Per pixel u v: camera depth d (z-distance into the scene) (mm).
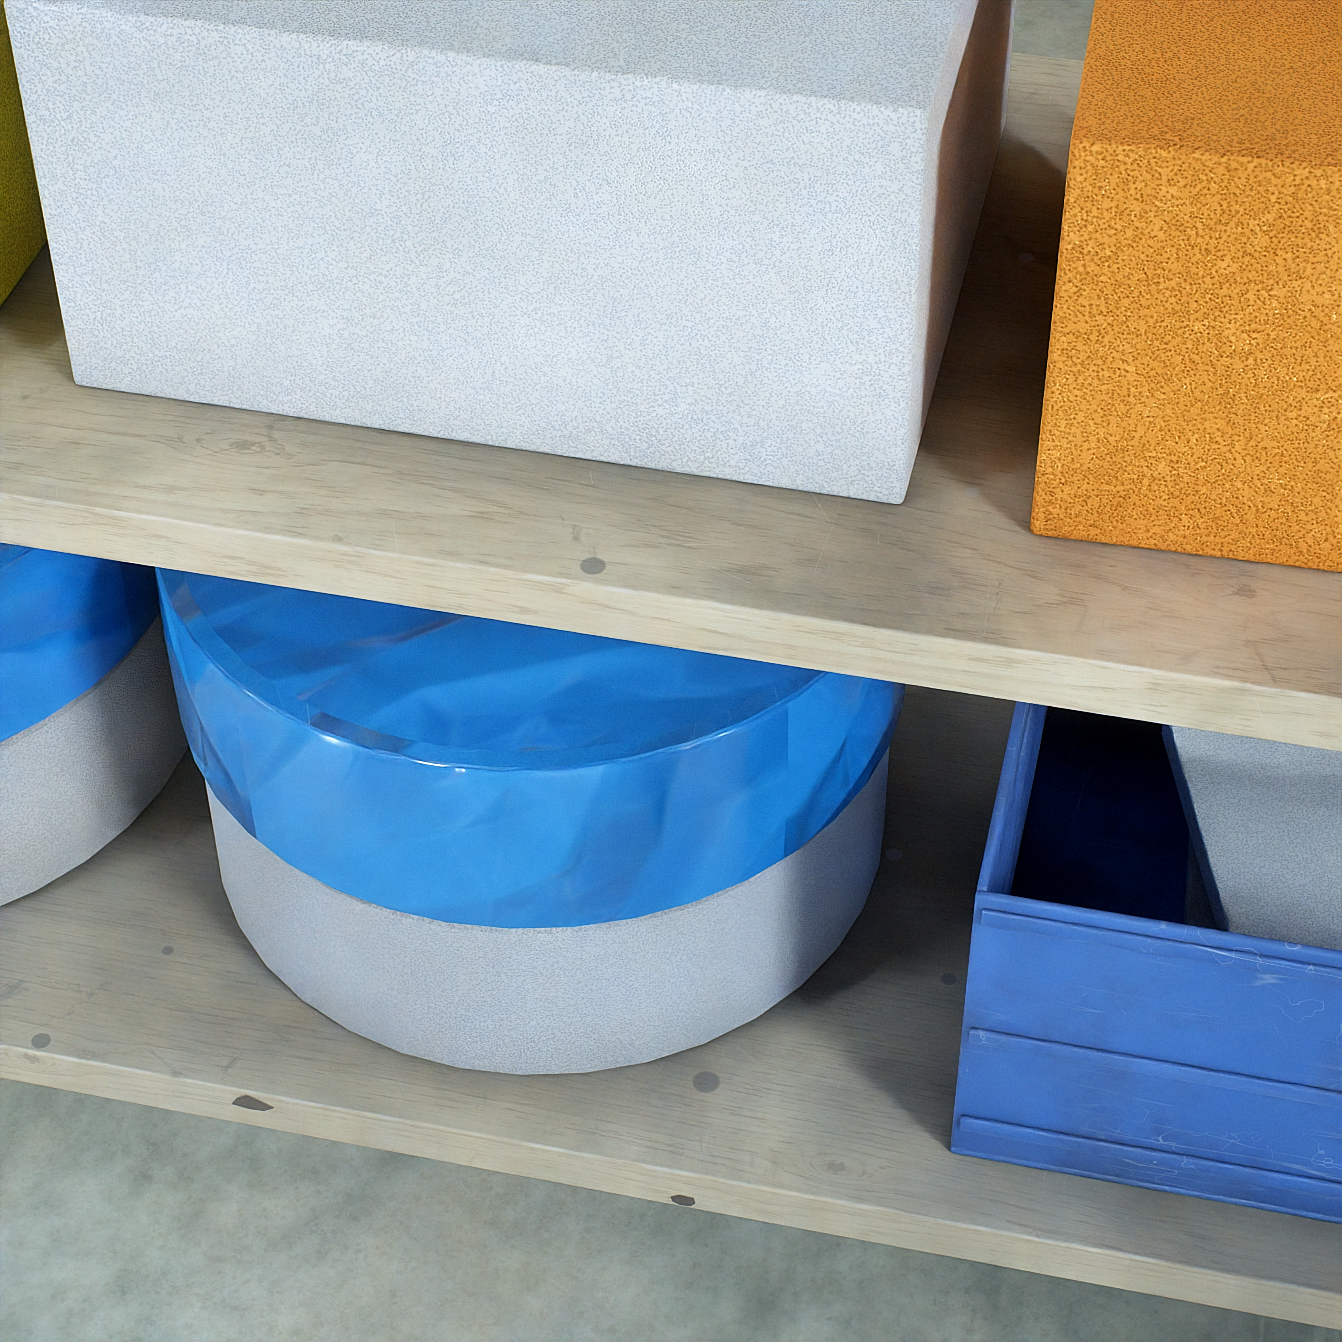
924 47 1167
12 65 1344
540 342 1257
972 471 1291
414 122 1192
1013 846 1582
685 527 1266
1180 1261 1473
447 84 1176
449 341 1268
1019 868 1654
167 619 1487
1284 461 1206
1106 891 1642
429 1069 1562
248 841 1537
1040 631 1218
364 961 1525
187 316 1292
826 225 1181
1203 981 1385
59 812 1628
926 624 1221
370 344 1279
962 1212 1495
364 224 1234
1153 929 1369
